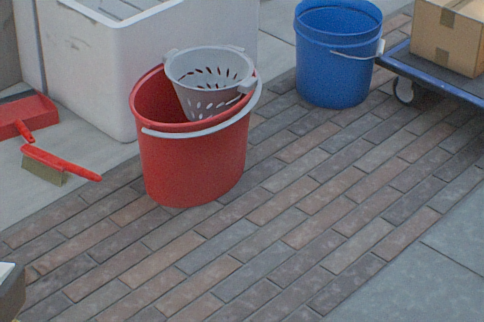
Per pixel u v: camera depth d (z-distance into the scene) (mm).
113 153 2371
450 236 2115
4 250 2054
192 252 2066
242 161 2262
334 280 1991
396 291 1962
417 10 2438
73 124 2481
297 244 2088
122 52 2237
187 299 1936
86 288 1957
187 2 2331
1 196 2215
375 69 2750
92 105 2426
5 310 142
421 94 2525
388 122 2509
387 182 2287
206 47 2263
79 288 1956
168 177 2125
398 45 2569
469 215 2179
